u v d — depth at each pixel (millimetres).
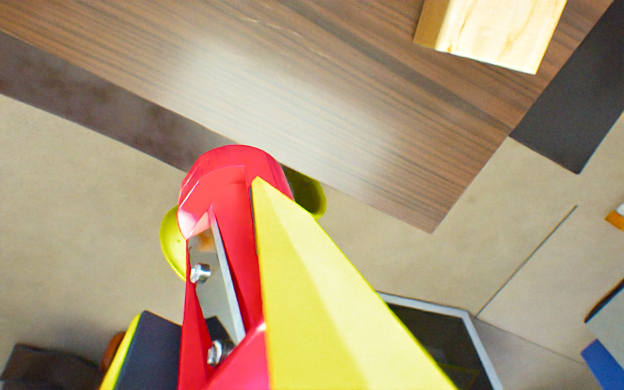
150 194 1365
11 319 1566
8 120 1233
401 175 402
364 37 343
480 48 264
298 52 346
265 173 108
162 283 1528
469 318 1610
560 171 1407
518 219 1485
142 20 329
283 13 332
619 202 1476
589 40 516
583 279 1619
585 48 520
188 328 84
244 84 355
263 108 365
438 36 264
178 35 335
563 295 1651
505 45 264
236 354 62
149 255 1471
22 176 1313
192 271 96
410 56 352
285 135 377
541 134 553
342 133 379
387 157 392
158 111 534
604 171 1416
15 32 328
